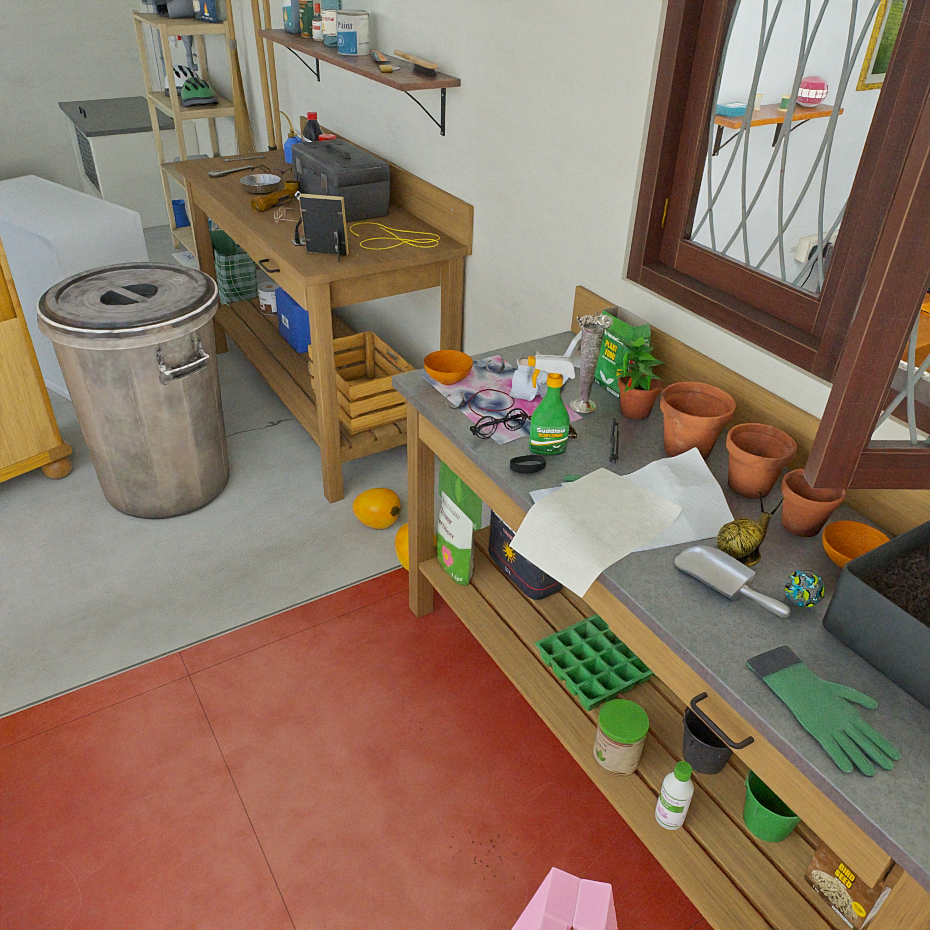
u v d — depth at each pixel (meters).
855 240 1.494
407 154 2.820
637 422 1.866
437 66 2.405
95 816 1.887
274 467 3.054
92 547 2.656
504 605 2.182
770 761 1.247
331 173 2.677
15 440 2.753
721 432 1.841
